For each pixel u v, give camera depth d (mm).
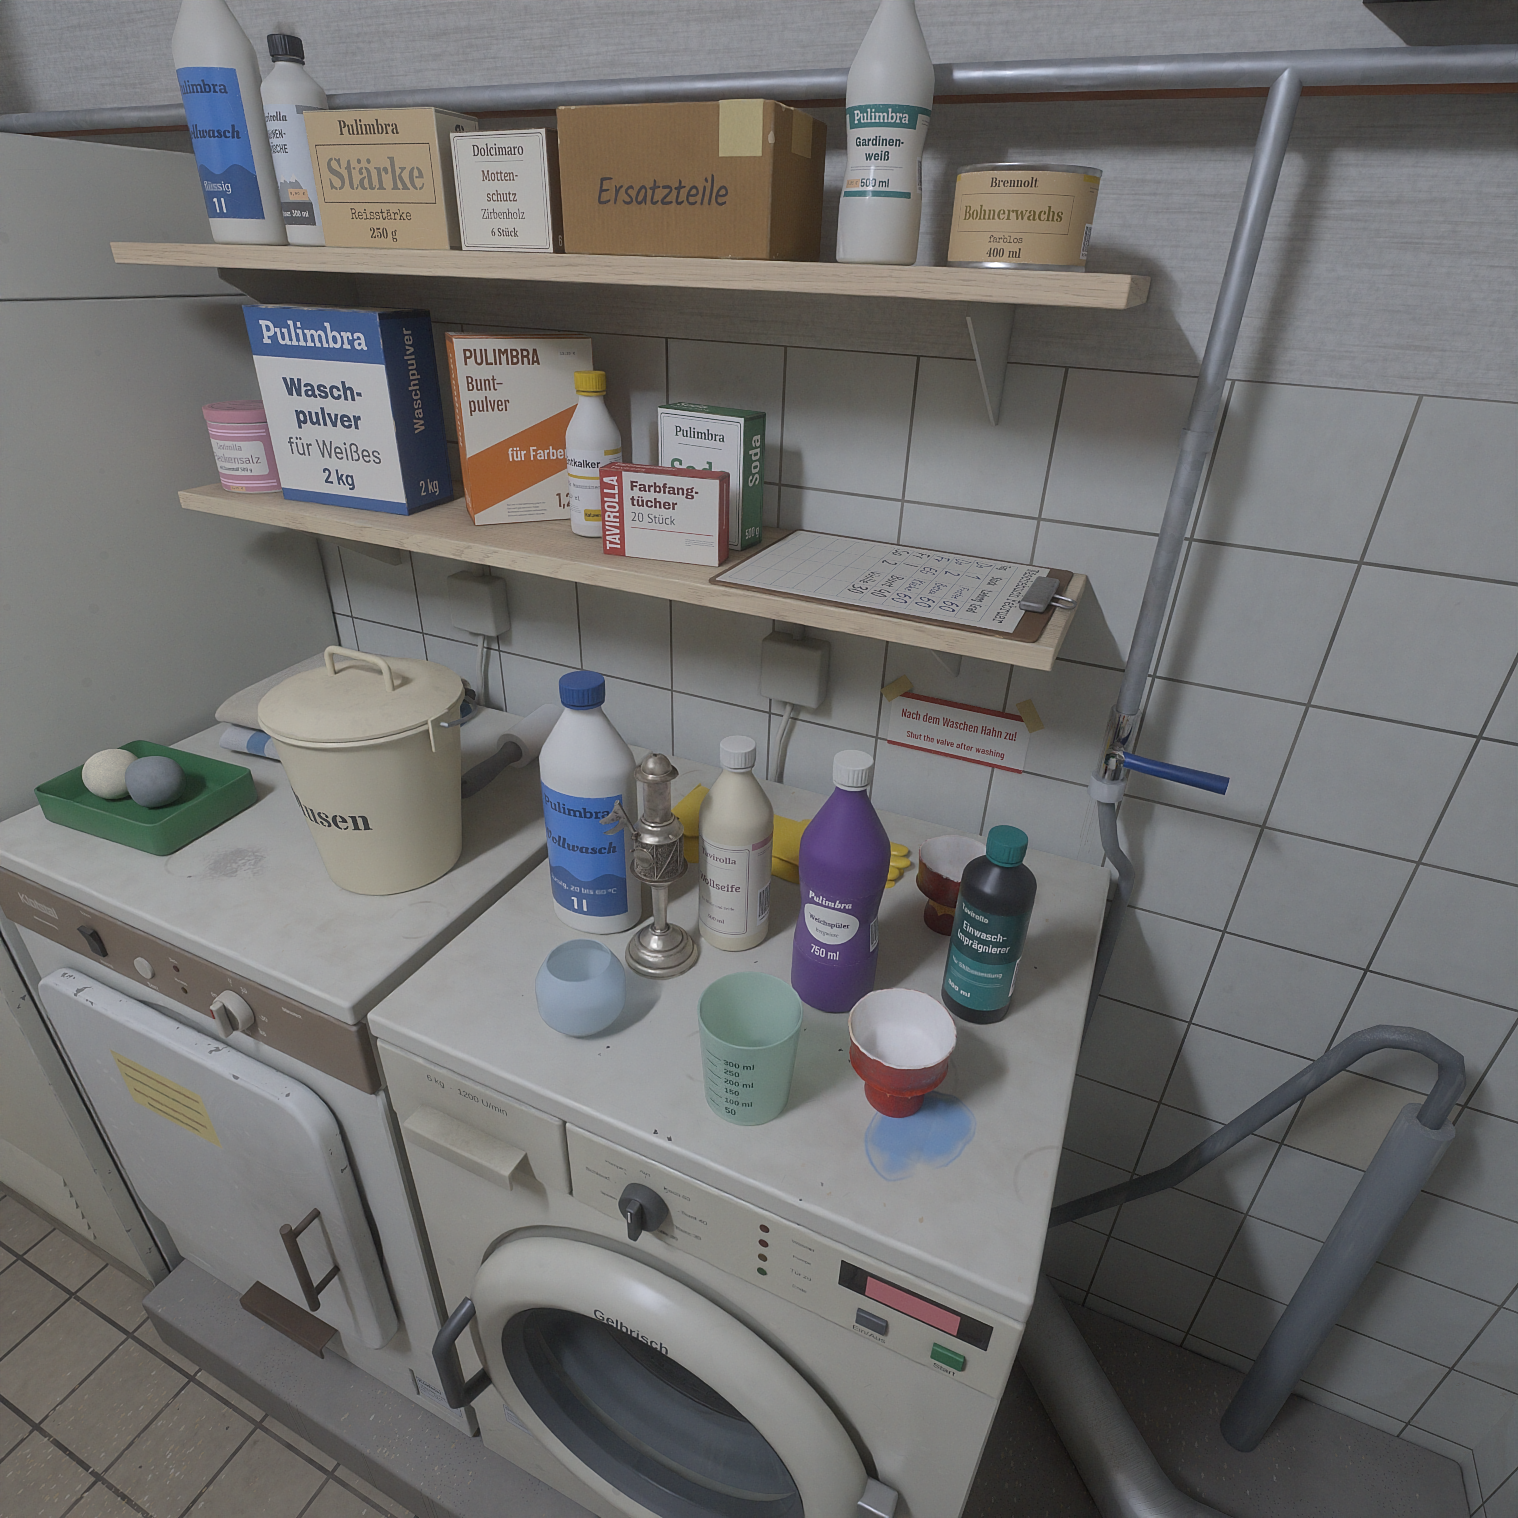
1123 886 1051
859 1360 725
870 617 809
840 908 763
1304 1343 1117
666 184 737
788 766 1215
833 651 1110
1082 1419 1201
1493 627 812
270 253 910
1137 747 1001
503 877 992
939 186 844
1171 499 801
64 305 1010
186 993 946
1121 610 944
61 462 1045
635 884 897
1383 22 673
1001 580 898
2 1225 1605
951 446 944
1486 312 721
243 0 1058
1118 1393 1318
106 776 1057
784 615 845
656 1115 719
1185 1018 1127
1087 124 777
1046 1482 1216
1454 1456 1254
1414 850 925
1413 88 653
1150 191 779
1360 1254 1024
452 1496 1181
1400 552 818
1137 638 865
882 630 809
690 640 1192
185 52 933
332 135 880
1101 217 802
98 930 975
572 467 966
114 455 1097
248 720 1161
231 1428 1341
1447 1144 926
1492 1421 1200
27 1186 1496
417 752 879
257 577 1316
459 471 1231
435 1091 812
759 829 827
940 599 840
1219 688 937
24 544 1029
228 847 1019
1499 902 912
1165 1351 1372
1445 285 724
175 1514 1245
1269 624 890
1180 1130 1206
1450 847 909
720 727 1235
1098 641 969
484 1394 1117
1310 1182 1156
